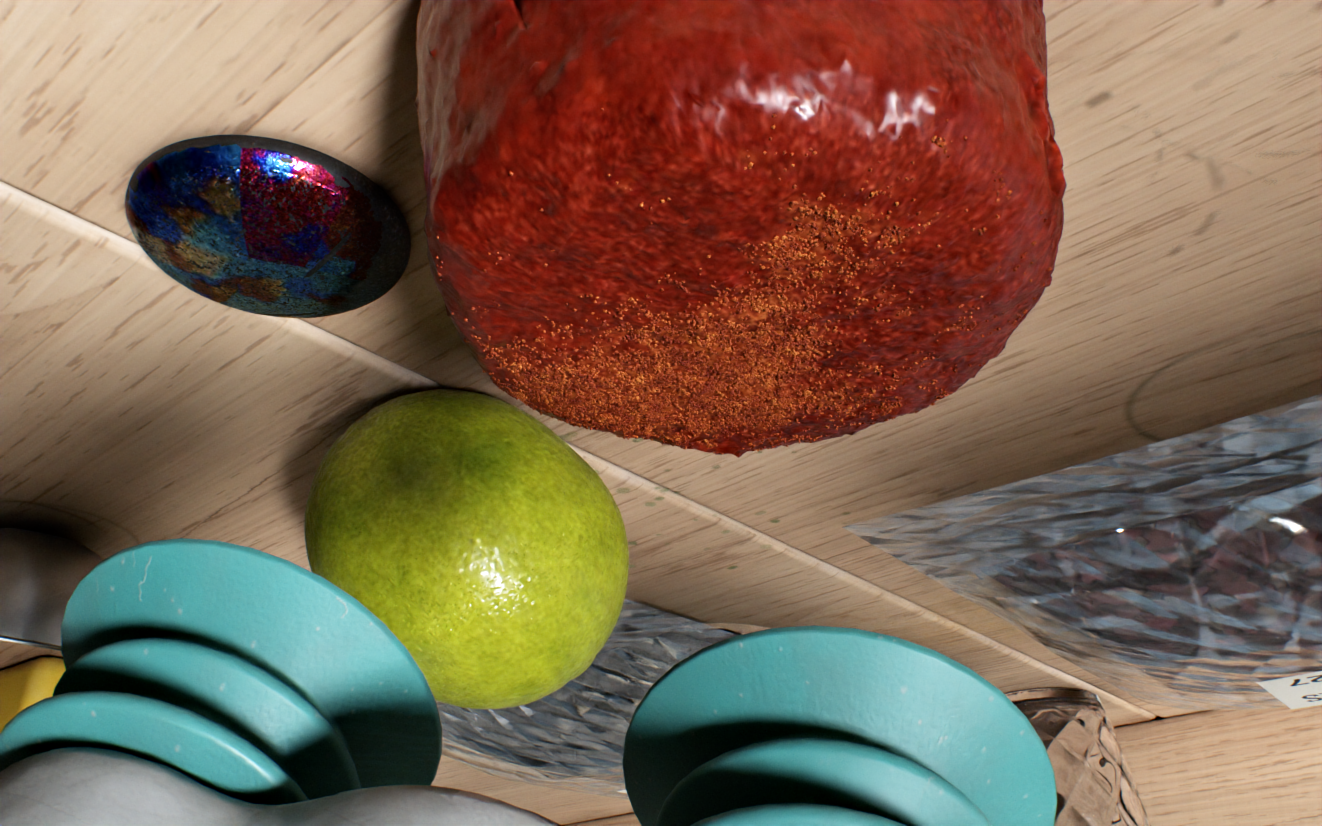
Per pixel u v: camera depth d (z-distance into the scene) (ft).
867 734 0.256
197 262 0.727
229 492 1.112
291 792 0.255
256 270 0.731
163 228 0.705
